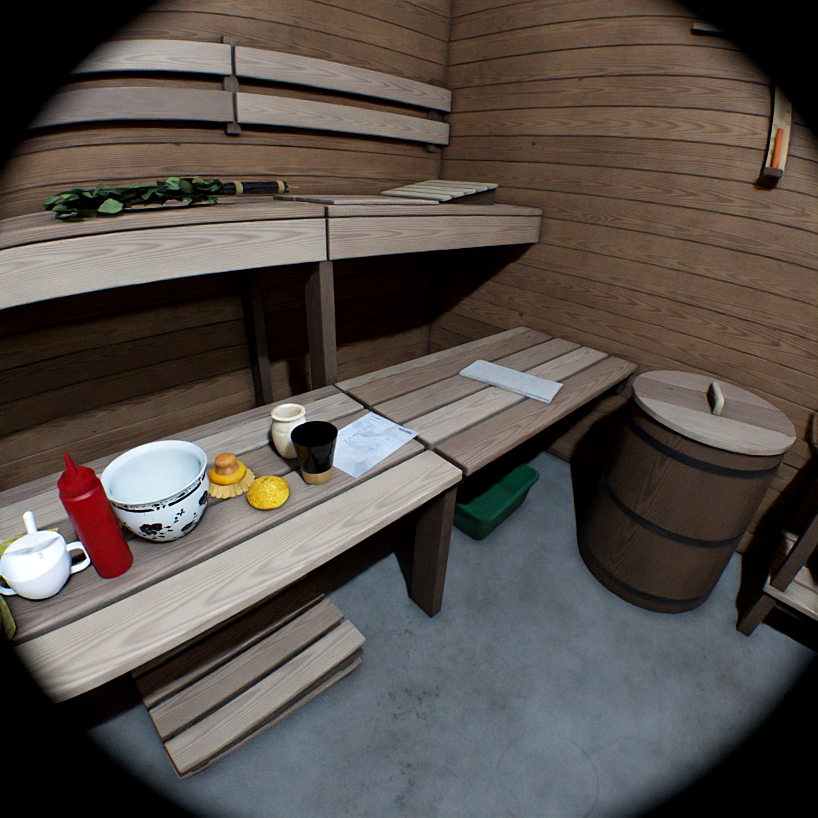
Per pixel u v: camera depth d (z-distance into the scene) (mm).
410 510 757
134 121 1008
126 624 495
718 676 936
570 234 1469
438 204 1251
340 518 702
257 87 1188
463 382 1206
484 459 881
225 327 1434
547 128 1402
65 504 483
